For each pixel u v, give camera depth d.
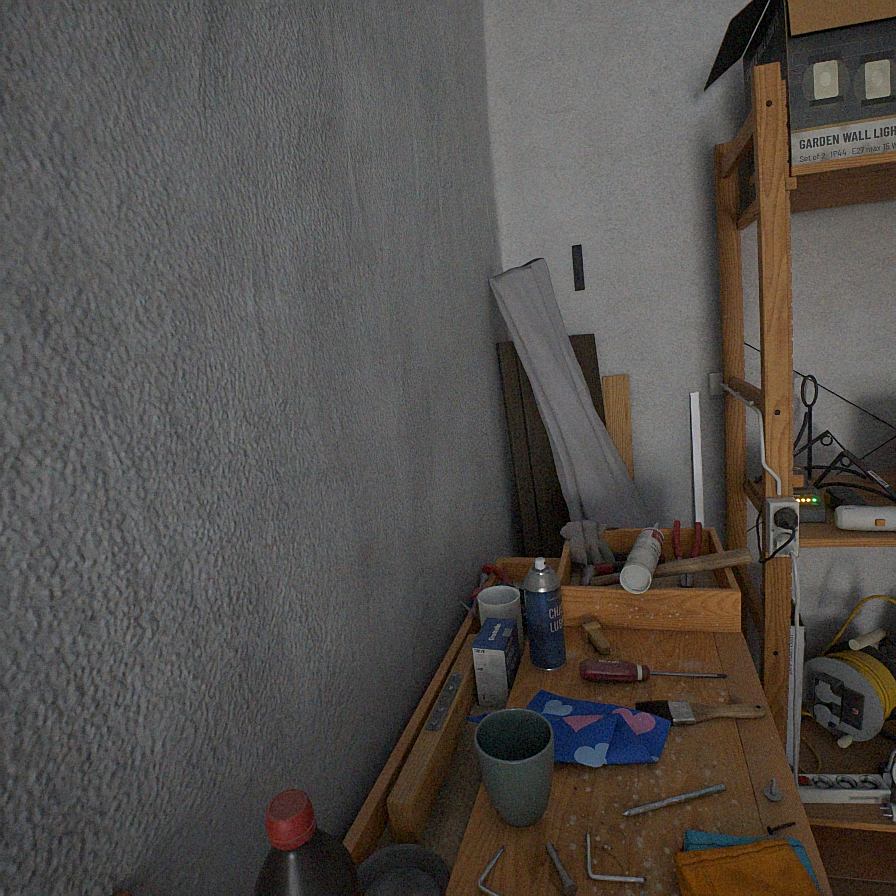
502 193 1.604
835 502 1.180
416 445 0.923
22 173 0.324
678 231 1.488
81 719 0.344
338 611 0.652
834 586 1.557
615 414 1.622
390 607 0.793
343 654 0.659
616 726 0.679
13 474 0.314
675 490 1.637
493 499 1.399
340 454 0.683
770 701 1.166
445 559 1.021
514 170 1.581
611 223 1.536
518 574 1.248
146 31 0.414
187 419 0.445
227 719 0.469
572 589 0.932
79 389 0.356
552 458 1.547
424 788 0.635
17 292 0.319
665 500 1.652
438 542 0.992
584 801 0.587
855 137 0.967
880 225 1.342
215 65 0.496
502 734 0.604
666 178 1.468
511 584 1.126
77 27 0.359
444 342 1.094
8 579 0.308
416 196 0.982
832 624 1.580
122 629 0.377
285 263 0.592
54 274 0.343
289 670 0.562
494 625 0.868
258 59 0.559
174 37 0.443
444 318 1.103
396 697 0.792
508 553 1.522
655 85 1.426
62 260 0.349
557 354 1.442
